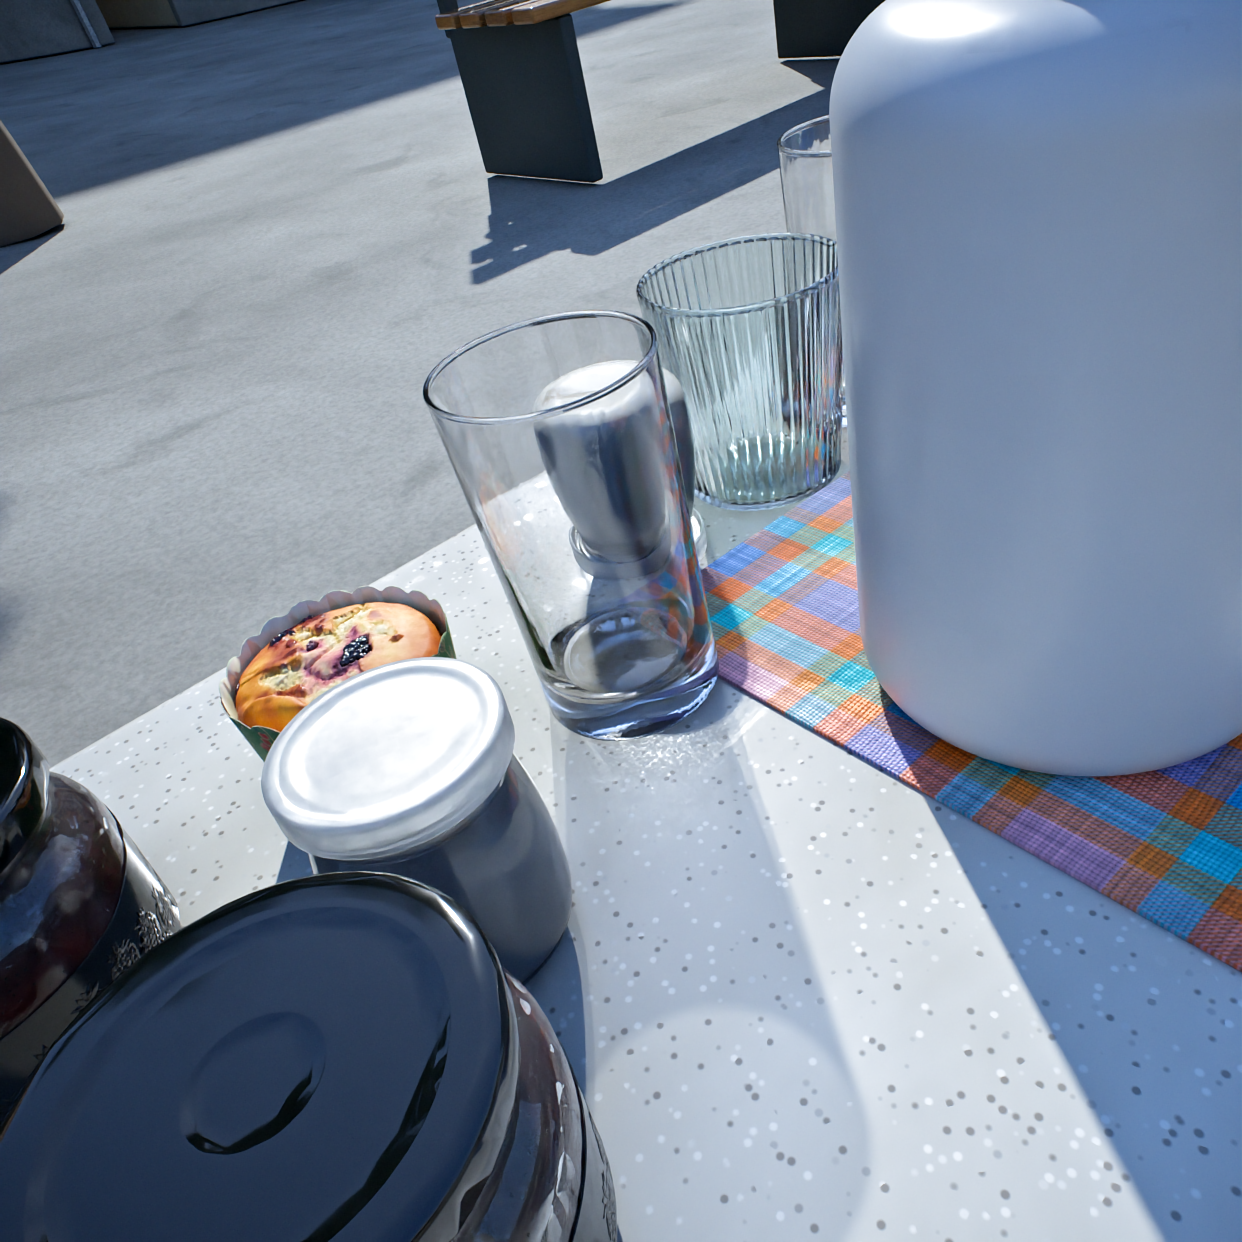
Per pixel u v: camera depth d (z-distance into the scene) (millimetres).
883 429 253
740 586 392
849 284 247
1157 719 263
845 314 257
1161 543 231
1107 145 184
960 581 257
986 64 191
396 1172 152
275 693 304
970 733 286
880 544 278
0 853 233
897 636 290
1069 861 267
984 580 252
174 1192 157
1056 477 226
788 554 404
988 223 202
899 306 228
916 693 295
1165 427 214
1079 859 267
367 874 200
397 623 320
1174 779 283
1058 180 191
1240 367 207
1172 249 192
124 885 266
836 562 394
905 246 219
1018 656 260
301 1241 147
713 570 405
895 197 215
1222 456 219
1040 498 231
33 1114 171
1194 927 247
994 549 245
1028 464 227
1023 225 198
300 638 324
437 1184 150
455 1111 158
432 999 175
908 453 248
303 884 201
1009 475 231
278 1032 176
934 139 201
